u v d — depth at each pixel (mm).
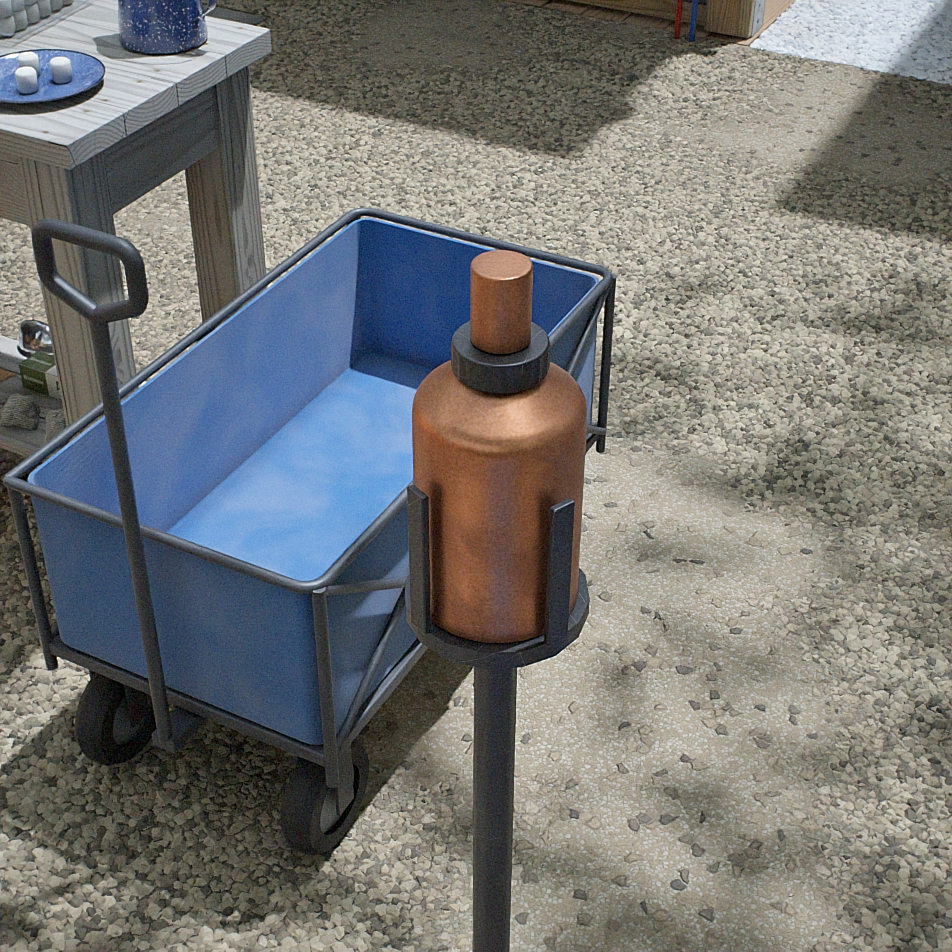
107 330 1787
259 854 2301
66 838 2325
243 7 5141
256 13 5083
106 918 2207
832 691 2577
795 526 2927
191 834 2327
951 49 4867
